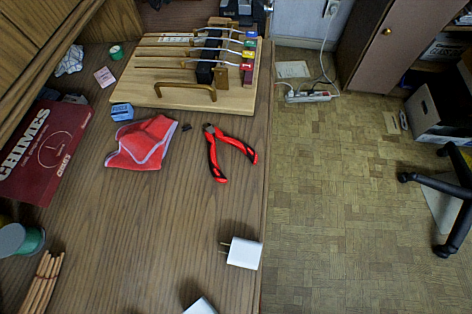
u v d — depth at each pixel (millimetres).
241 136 414
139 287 304
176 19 614
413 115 1191
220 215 353
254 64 443
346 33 1262
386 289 855
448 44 980
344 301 843
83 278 307
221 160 394
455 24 841
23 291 299
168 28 595
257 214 353
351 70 1184
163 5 655
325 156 1140
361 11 1052
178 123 428
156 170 387
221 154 399
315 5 1211
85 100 450
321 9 1228
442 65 1061
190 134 417
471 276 868
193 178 380
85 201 362
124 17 479
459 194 910
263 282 891
